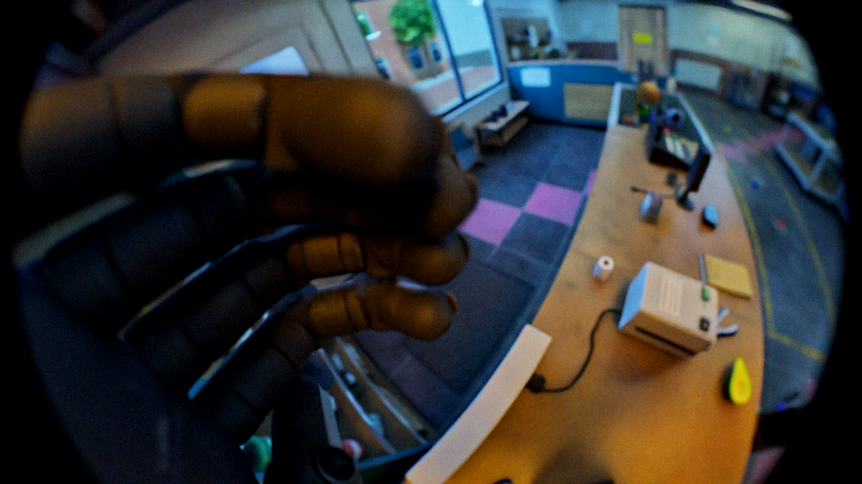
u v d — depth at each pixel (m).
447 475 0.222
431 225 0.056
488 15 2.367
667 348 0.277
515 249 1.761
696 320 0.219
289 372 0.074
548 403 0.340
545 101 2.951
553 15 3.832
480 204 2.301
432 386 1.209
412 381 1.266
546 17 3.574
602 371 0.336
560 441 0.274
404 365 1.364
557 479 0.219
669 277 0.300
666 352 0.285
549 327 0.457
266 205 0.061
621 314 0.383
